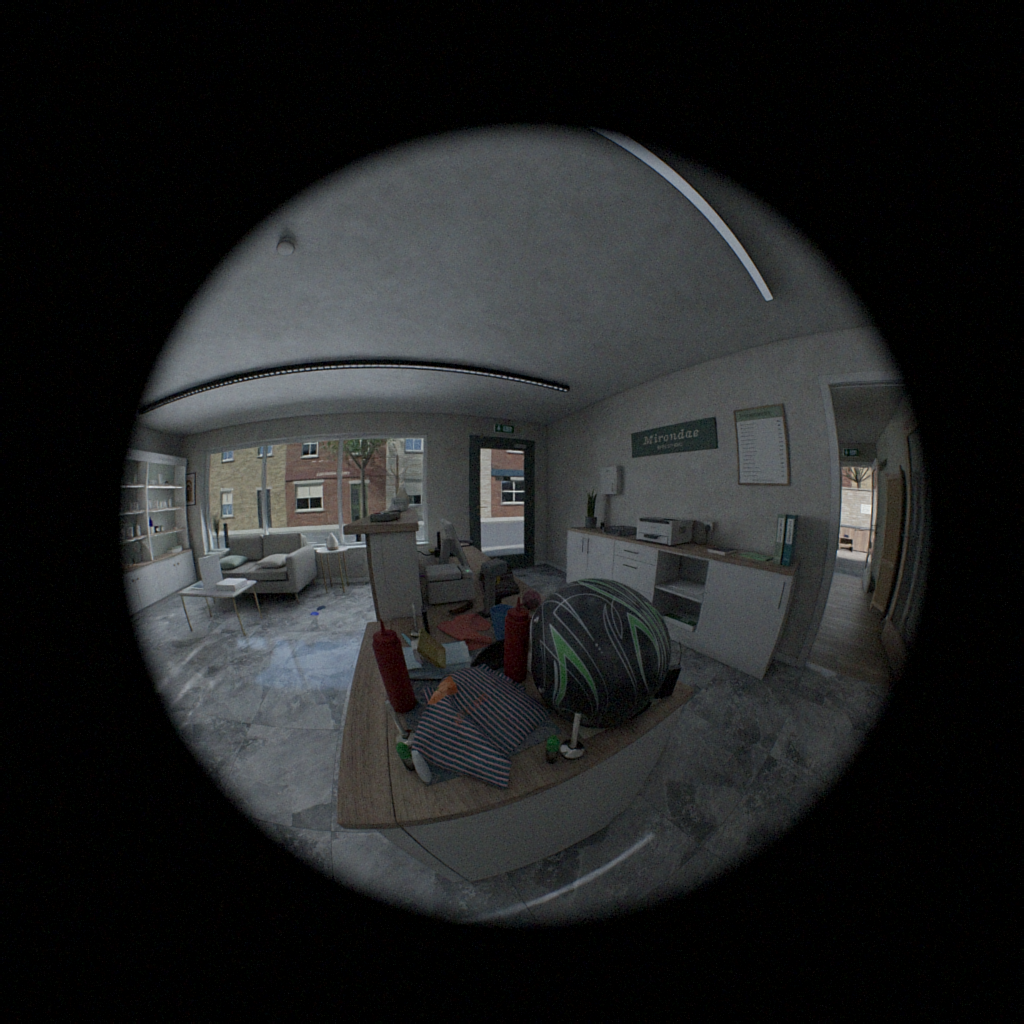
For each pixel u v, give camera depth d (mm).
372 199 298
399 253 670
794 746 450
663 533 1829
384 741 296
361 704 371
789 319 680
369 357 1621
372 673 479
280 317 757
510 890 213
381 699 401
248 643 1166
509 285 1043
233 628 1250
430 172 250
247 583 1468
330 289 746
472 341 1649
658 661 321
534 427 4055
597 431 3036
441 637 693
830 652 905
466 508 3716
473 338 1607
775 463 1220
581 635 349
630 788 415
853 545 3459
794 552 1128
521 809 241
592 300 1146
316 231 330
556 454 3954
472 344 1693
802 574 1060
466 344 1685
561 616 390
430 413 3314
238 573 1672
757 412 1275
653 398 2191
